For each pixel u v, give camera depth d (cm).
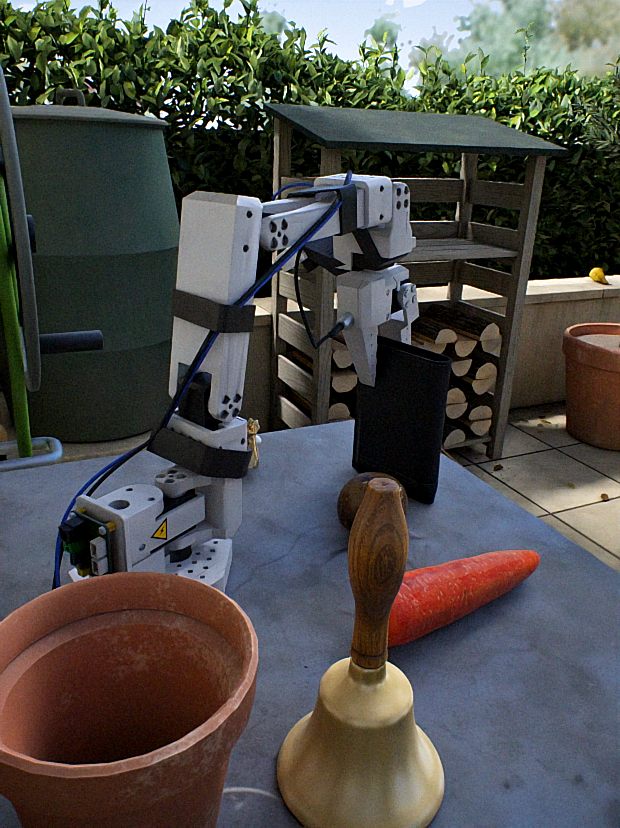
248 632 28.7
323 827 30.7
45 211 158.8
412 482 59.7
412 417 58.0
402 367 57.7
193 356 45.4
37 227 159.6
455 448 277.4
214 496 48.0
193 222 43.7
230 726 25.1
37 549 51.6
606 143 232.6
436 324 242.5
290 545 53.3
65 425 180.0
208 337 42.9
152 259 173.2
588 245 367.2
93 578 31.8
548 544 54.7
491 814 32.3
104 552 40.9
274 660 41.4
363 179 50.3
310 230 45.6
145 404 186.5
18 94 227.9
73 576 45.7
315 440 72.2
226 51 257.0
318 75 276.4
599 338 294.4
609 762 35.3
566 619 46.0
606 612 46.9
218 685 30.5
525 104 334.2
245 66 261.5
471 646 43.2
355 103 276.5
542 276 364.9
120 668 32.6
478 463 265.2
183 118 256.8
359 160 287.8
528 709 38.5
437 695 39.2
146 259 171.5
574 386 281.9
